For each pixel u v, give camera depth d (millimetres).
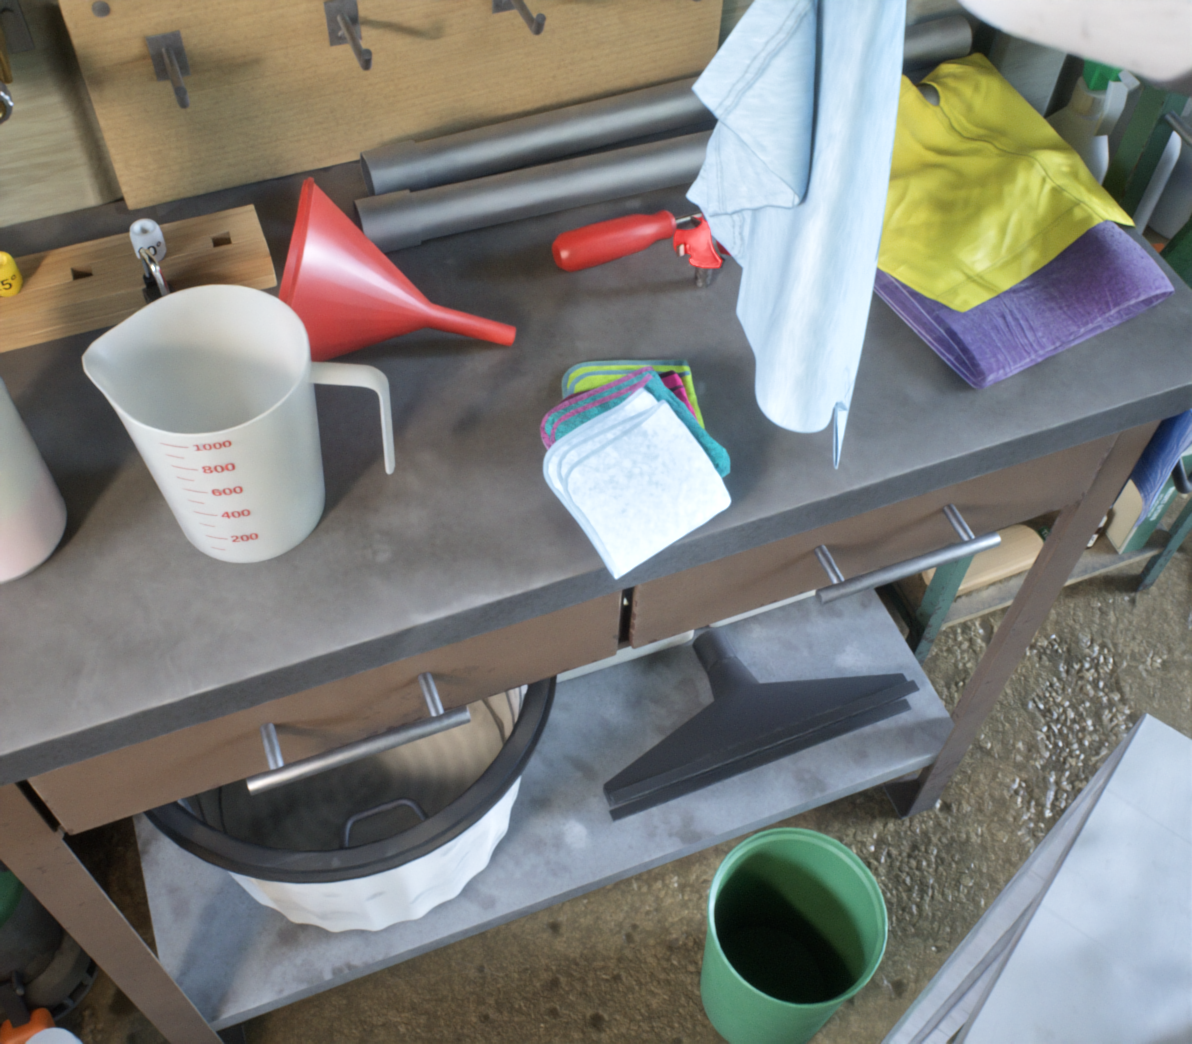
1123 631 1798
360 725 912
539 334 939
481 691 939
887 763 1476
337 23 943
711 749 1431
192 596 802
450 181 1015
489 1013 1478
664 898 1562
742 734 1443
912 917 1556
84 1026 1459
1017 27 205
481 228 1003
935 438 891
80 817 868
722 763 1419
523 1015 1478
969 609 1683
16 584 804
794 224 643
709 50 1091
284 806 1418
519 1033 1466
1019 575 1716
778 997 1491
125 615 793
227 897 1368
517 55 1024
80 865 936
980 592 1699
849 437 889
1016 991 706
